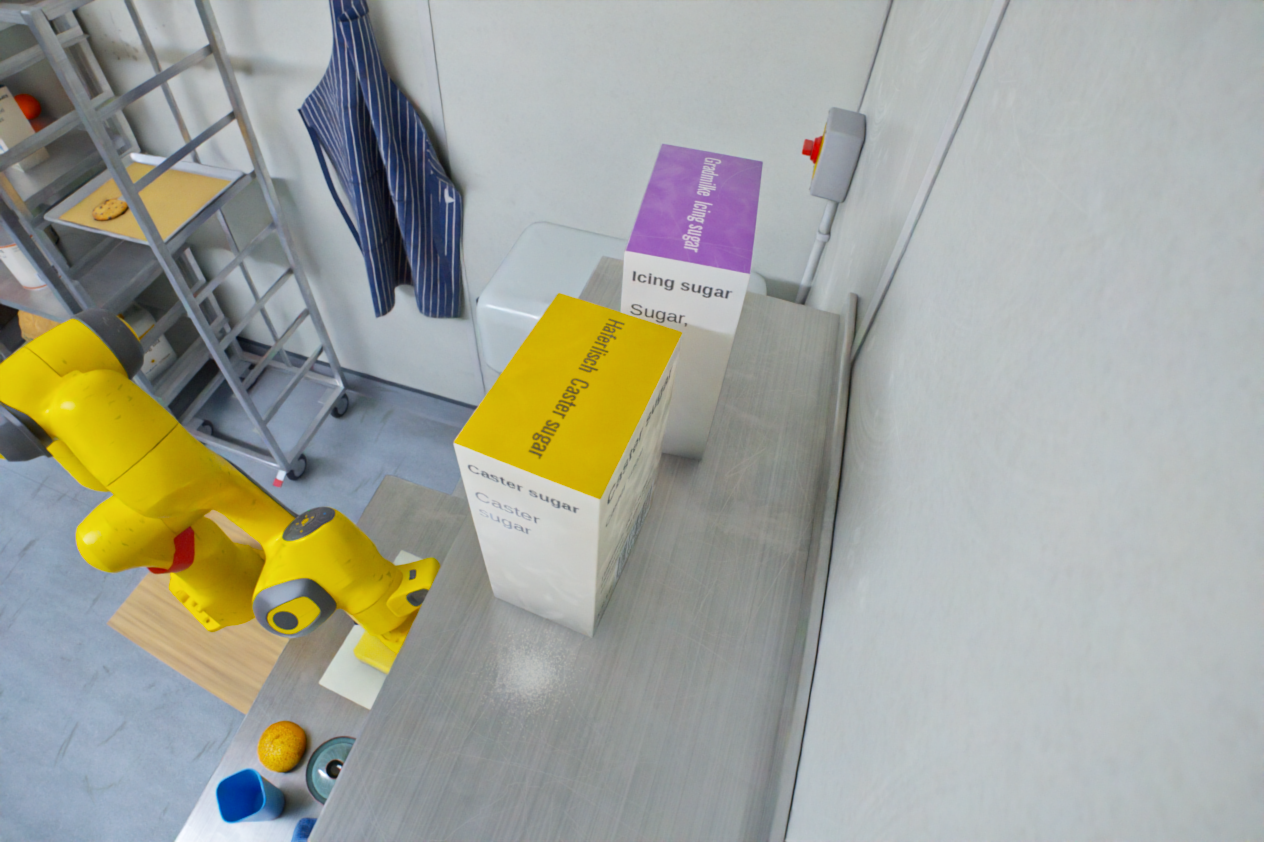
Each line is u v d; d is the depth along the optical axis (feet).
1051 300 0.786
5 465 7.023
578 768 1.416
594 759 1.431
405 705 1.475
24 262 5.682
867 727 1.024
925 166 1.702
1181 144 0.556
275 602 2.479
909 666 0.935
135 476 2.152
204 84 5.056
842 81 3.718
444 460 7.557
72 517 6.689
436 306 6.059
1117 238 0.649
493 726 1.462
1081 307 0.702
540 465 1.108
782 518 1.861
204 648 3.740
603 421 1.174
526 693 1.516
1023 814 0.536
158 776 5.184
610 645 1.604
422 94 4.618
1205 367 0.468
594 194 4.889
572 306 1.353
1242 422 0.414
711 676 1.568
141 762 5.238
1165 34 0.614
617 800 1.377
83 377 2.107
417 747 1.418
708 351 1.610
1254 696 0.344
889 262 1.855
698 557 1.770
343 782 1.353
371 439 7.670
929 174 1.588
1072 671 0.539
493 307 3.487
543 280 3.582
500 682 1.528
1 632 5.809
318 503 7.086
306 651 3.267
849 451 1.813
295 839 2.609
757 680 1.566
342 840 1.278
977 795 0.625
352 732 3.035
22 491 6.829
